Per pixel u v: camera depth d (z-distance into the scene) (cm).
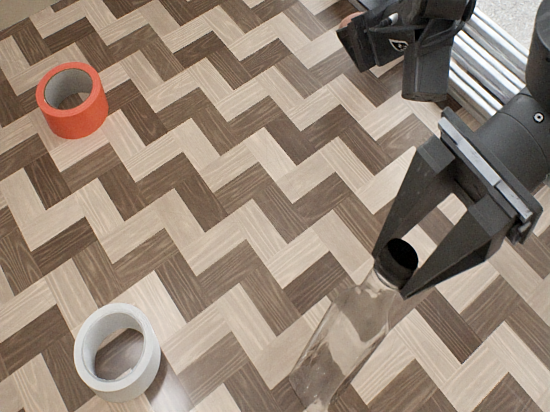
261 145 86.0
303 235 78.3
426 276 42.0
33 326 71.3
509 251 77.3
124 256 76.4
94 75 86.1
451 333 71.4
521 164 39.6
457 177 43.8
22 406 66.4
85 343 65.7
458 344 70.7
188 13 100.6
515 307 73.3
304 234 78.4
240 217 79.7
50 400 66.8
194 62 94.6
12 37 97.3
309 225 79.1
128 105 89.7
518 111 40.7
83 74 87.2
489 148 40.2
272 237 78.1
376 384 68.2
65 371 68.5
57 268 75.4
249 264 76.0
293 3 102.1
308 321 72.1
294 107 89.8
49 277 74.8
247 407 66.7
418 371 69.0
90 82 87.6
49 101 86.2
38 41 96.8
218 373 68.7
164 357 69.6
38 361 69.1
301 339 70.9
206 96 90.8
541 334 71.4
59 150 85.2
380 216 79.9
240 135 86.9
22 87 91.5
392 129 87.8
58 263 75.8
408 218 43.6
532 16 218.8
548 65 35.1
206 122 88.2
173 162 84.3
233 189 82.0
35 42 96.7
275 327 71.6
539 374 68.9
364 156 85.2
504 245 77.8
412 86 68.3
